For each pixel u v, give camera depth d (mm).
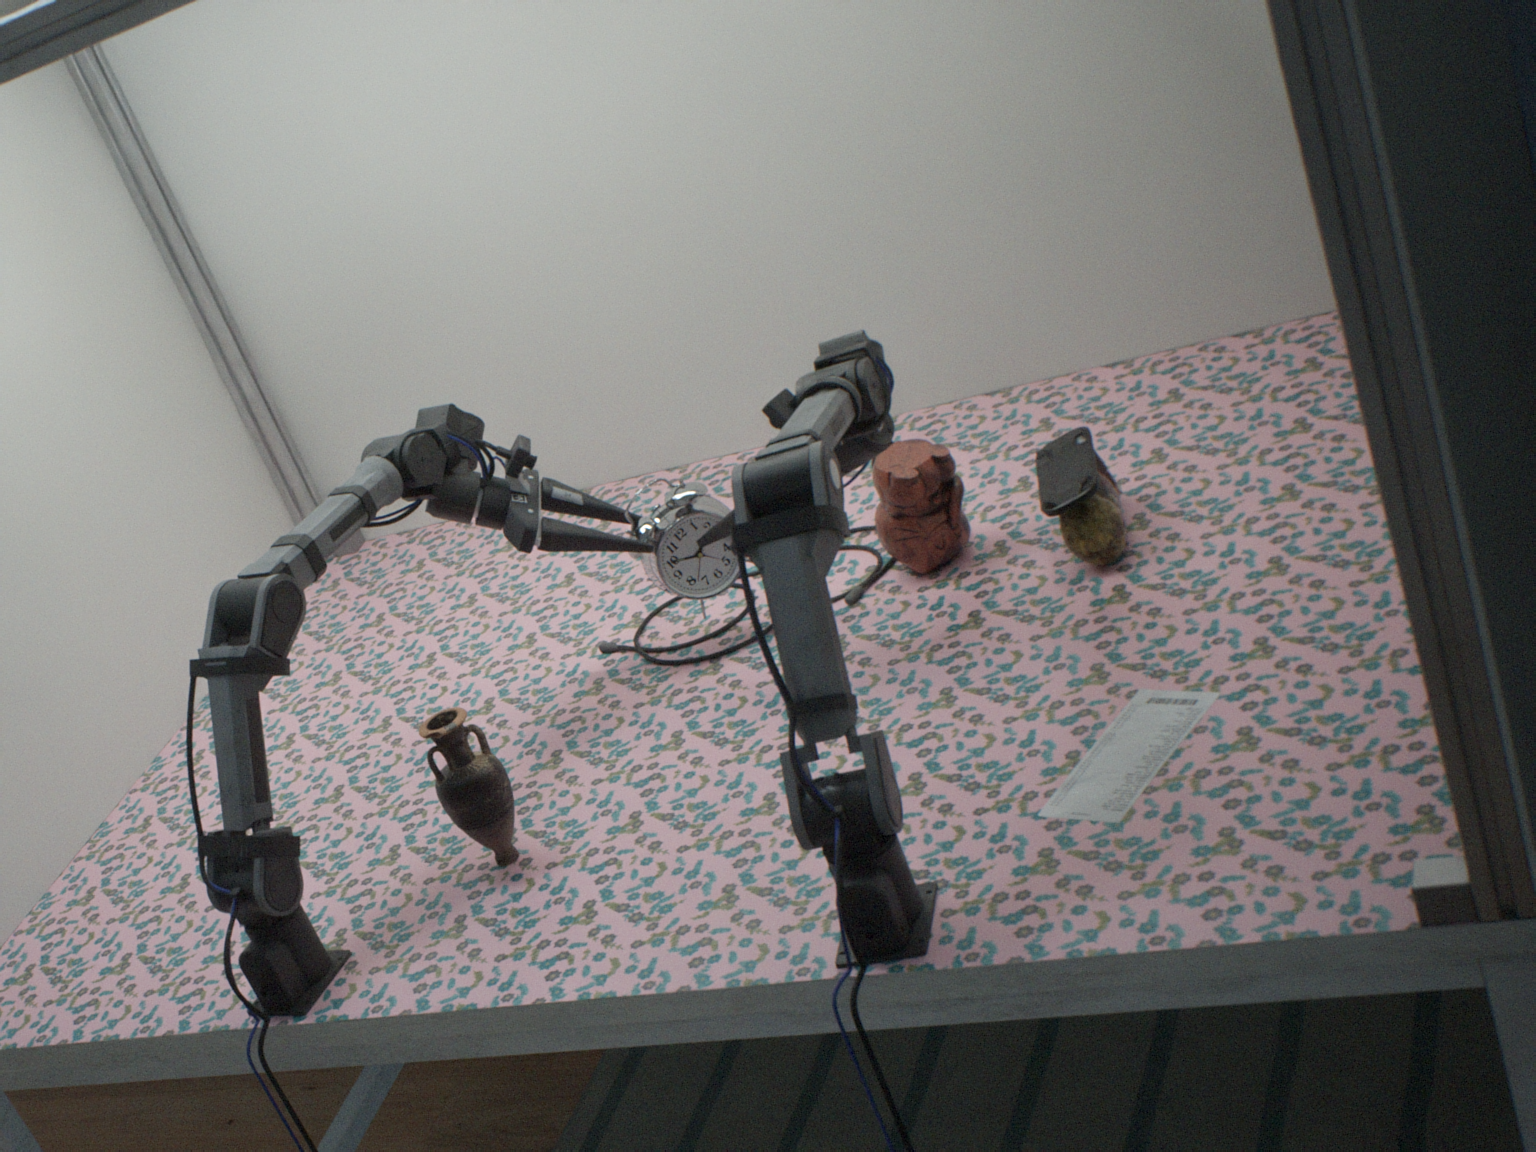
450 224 2868
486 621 2794
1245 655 1973
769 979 1872
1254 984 1679
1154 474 2342
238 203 2978
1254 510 2185
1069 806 1893
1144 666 2031
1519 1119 1657
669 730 2331
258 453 3176
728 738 2260
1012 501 2434
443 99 2763
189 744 2163
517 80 2708
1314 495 2159
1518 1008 1598
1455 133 1643
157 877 2577
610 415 2949
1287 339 2477
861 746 1780
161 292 3025
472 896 2214
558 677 2561
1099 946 1718
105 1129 3801
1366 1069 2627
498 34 2681
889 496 2312
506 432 3032
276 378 3132
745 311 2776
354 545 3217
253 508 3149
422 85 2763
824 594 1795
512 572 2895
